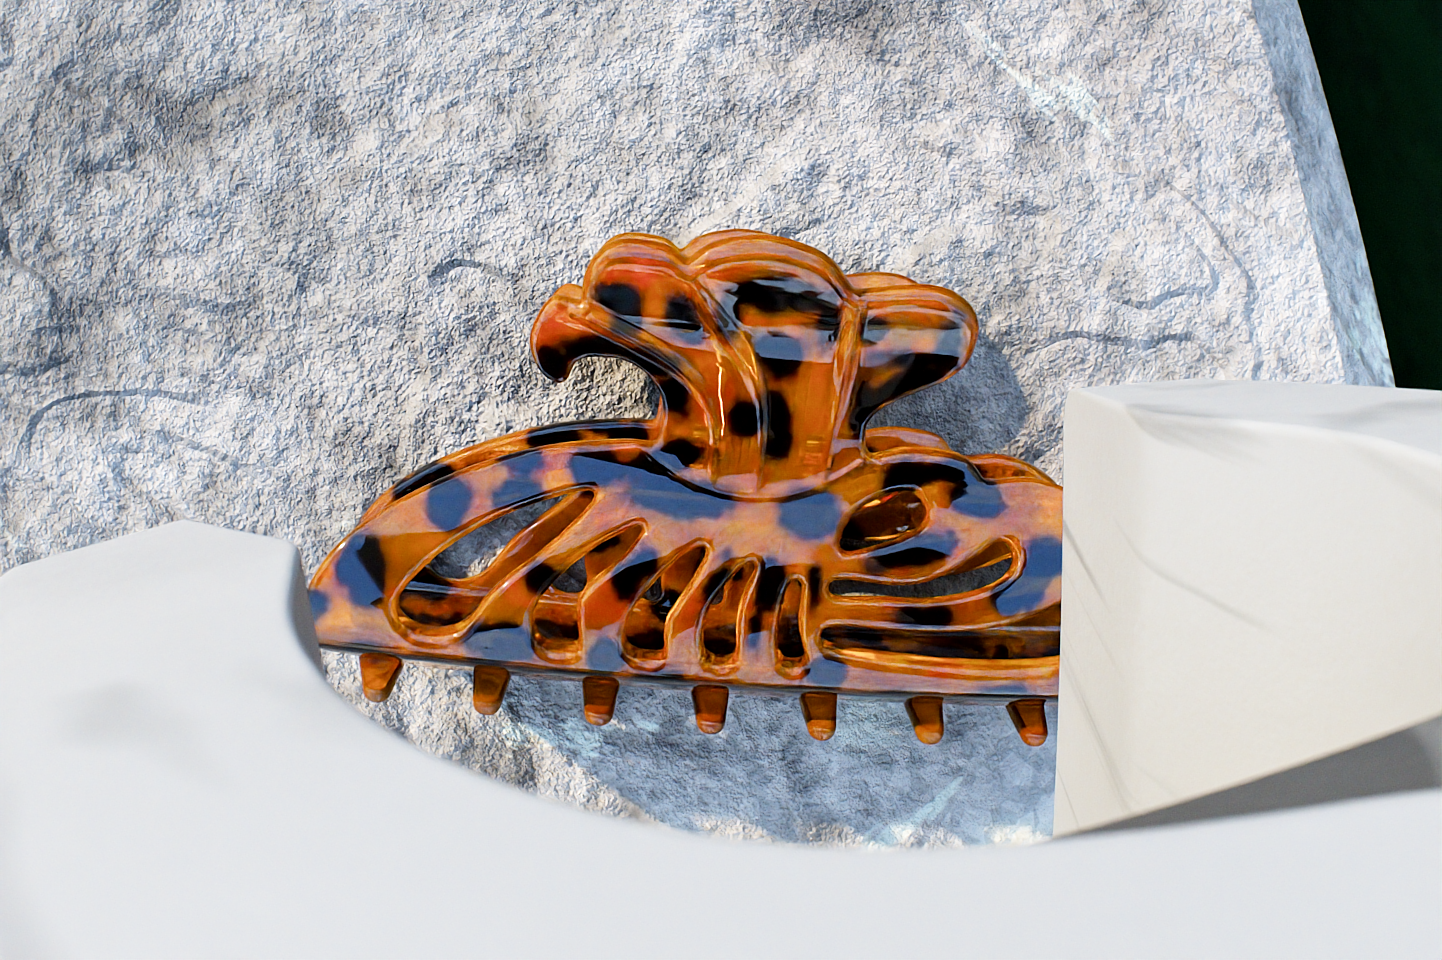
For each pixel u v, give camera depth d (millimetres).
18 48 182
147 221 183
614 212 188
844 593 188
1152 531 90
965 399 190
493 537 185
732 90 190
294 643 55
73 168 182
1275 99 194
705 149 189
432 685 183
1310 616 76
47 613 67
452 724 183
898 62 191
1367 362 198
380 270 185
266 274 184
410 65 187
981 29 192
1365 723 71
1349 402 84
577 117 188
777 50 190
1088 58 193
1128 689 96
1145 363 192
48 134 182
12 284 181
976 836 188
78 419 181
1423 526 65
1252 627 81
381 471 184
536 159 188
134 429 182
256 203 184
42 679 53
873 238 190
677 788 185
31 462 180
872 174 191
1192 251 193
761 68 190
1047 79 192
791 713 187
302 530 183
